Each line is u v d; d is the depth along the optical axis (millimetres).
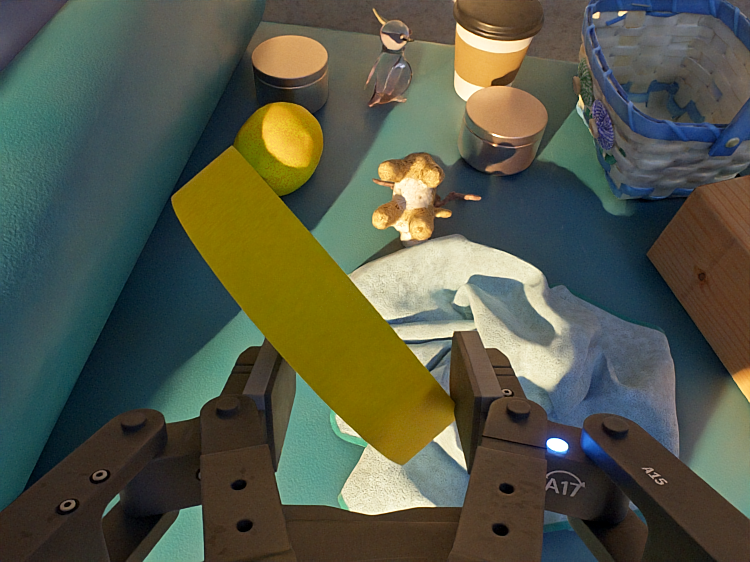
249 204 137
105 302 362
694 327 436
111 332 419
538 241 484
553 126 577
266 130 455
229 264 132
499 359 147
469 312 421
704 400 400
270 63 542
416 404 142
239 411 116
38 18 517
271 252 131
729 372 409
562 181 529
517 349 365
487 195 515
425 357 390
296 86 537
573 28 799
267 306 129
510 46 524
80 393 390
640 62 552
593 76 474
